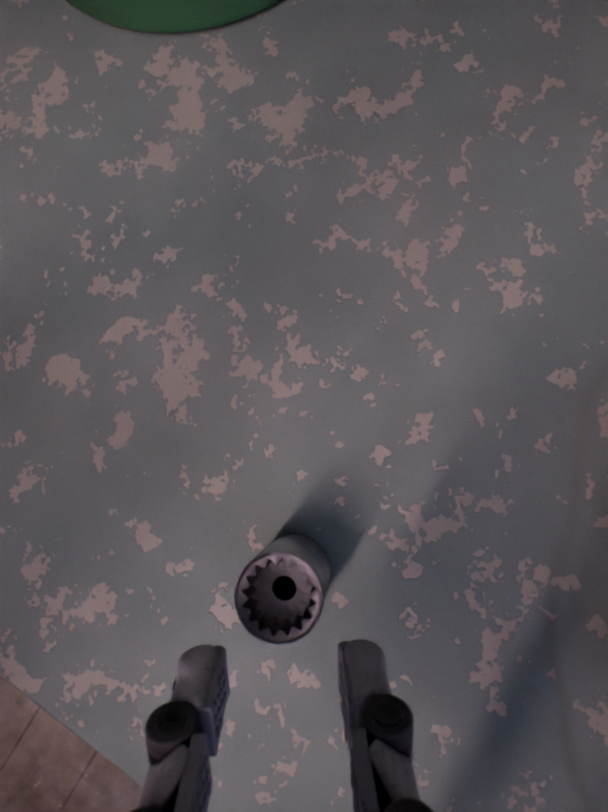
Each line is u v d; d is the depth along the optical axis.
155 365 0.241
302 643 0.217
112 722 0.221
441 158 0.239
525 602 0.210
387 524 0.220
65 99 0.265
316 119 0.248
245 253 0.243
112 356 0.244
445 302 0.230
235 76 0.256
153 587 0.227
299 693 0.215
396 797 0.113
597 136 0.232
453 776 0.204
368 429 0.226
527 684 0.206
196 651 0.152
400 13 0.251
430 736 0.207
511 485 0.216
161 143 0.256
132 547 0.231
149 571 0.228
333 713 0.212
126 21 0.254
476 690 0.207
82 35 0.269
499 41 0.243
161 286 0.246
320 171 0.244
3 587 0.235
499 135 0.237
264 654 0.218
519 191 0.233
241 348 0.237
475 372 0.224
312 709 0.213
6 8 0.277
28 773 1.003
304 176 0.245
